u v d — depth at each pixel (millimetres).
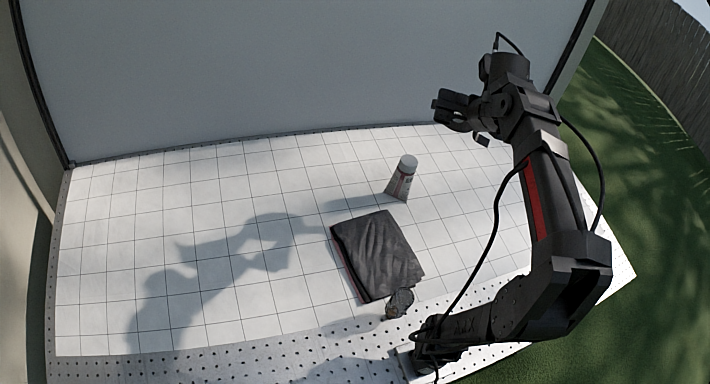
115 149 831
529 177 367
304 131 1006
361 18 781
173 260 704
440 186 956
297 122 978
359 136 1026
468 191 962
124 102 740
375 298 710
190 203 799
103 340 559
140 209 763
